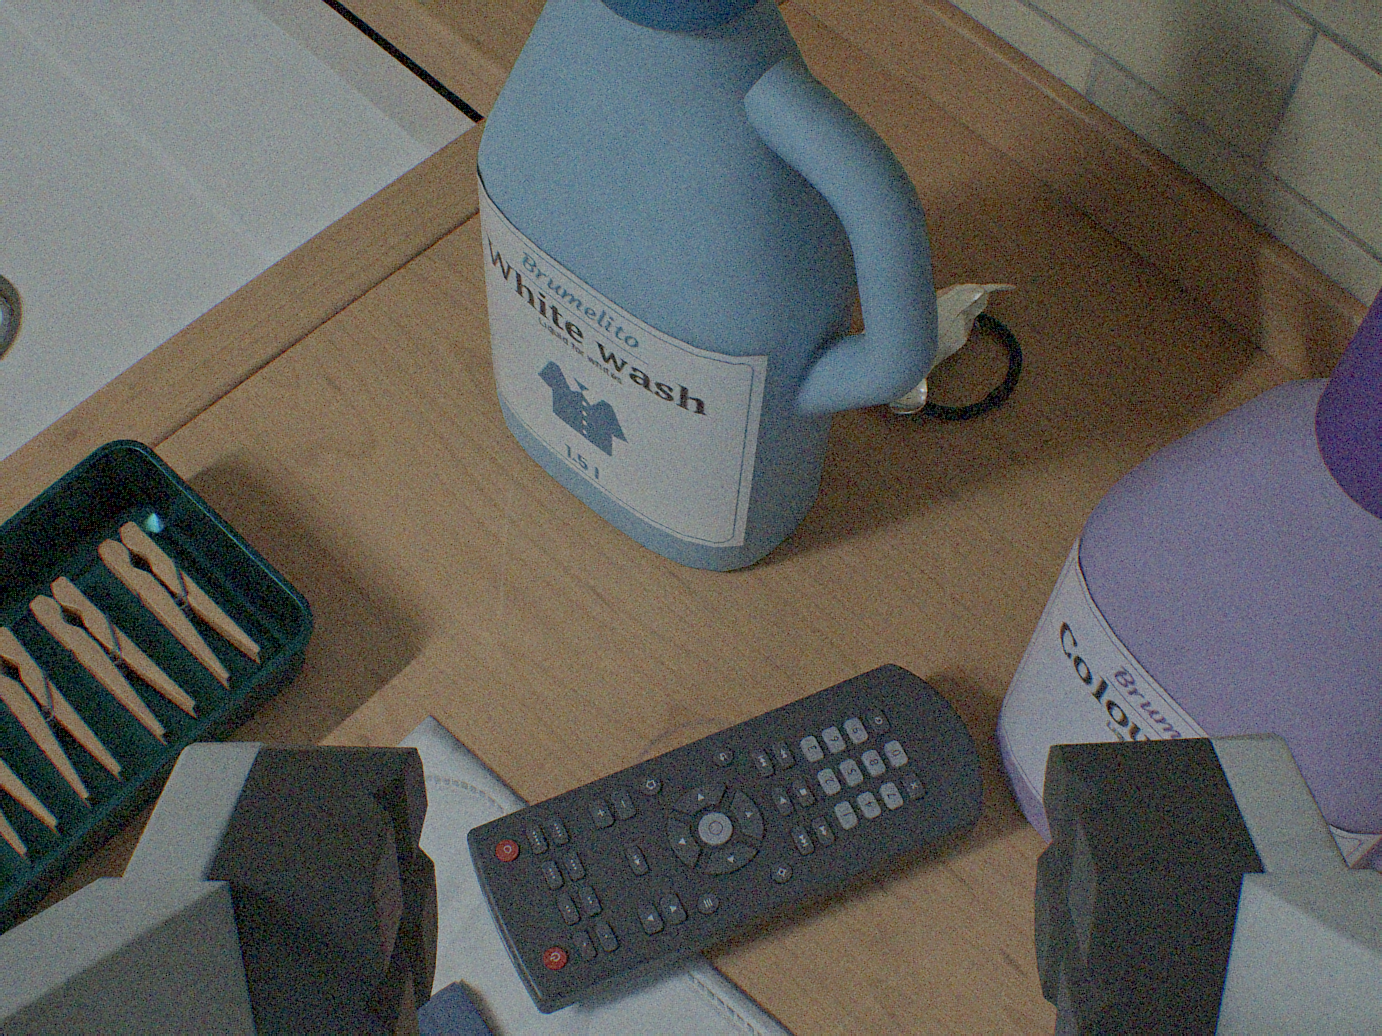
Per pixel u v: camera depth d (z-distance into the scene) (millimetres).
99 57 1052
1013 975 583
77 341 999
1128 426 690
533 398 627
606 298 540
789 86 474
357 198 891
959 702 631
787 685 631
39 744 602
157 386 682
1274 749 110
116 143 1072
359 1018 104
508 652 634
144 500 650
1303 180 645
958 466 678
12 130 1075
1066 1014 108
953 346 694
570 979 551
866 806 582
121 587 638
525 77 517
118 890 98
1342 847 473
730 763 589
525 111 522
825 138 472
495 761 613
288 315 701
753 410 557
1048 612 539
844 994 578
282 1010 104
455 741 615
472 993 573
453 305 706
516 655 633
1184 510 455
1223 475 440
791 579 652
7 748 606
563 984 550
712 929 561
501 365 636
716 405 555
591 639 637
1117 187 713
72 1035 91
